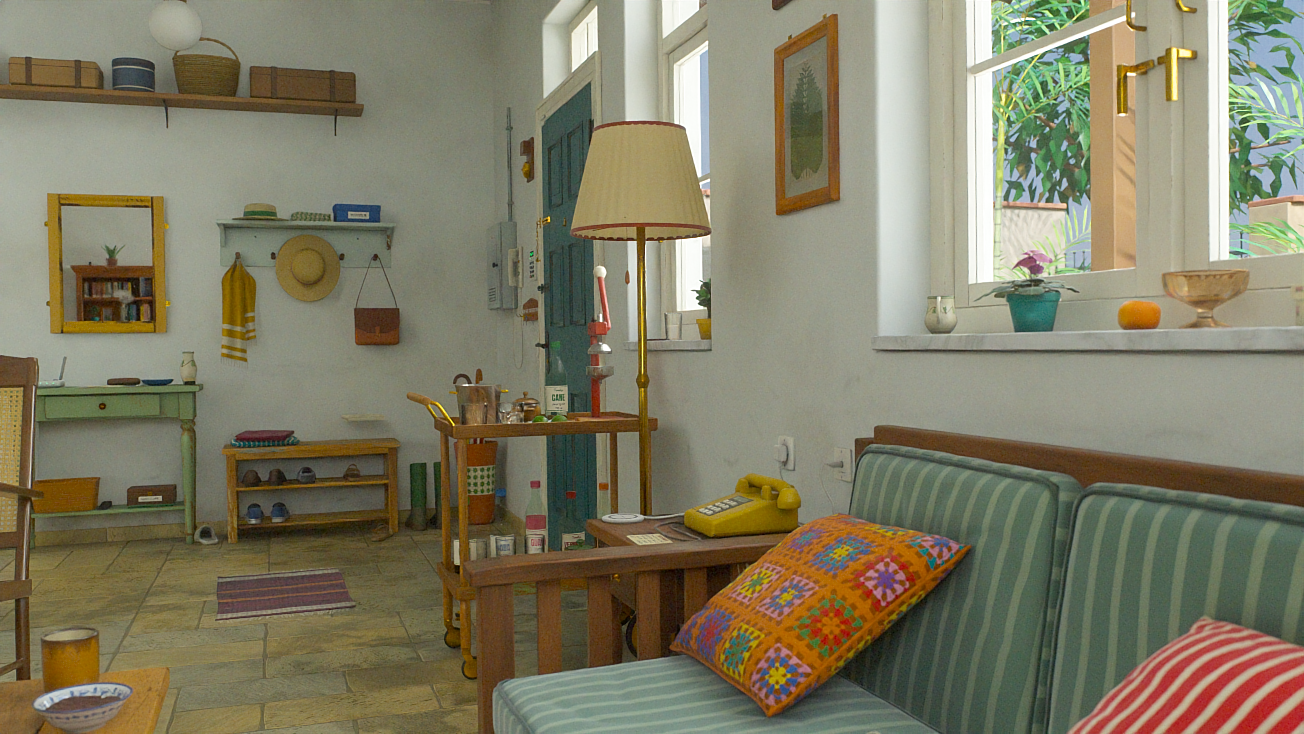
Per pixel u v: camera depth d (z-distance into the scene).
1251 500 1.284
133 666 3.388
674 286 3.909
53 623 3.933
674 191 2.762
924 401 2.139
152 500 5.494
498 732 1.796
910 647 1.821
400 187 6.099
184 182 5.721
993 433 1.933
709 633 1.831
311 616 4.005
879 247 2.297
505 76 5.928
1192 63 1.681
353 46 5.997
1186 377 1.516
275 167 5.873
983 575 1.675
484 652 1.909
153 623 3.924
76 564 5.025
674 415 3.497
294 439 5.657
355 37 6.000
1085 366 1.707
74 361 5.562
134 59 5.432
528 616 3.972
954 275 2.295
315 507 5.979
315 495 5.978
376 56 6.040
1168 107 1.701
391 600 4.248
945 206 2.284
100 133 5.581
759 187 2.847
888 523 1.937
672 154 2.783
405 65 6.095
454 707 2.981
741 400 2.987
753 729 1.581
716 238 3.132
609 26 4.081
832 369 2.492
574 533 3.566
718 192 3.111
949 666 1.716
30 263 5.485
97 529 5.602
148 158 5.660
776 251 2.758
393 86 6.075
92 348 5.589
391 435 6.110
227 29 5.777
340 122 5.983
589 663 2.001
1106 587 1.423
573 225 2.840
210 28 5.748
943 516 1.792
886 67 2.292
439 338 6.190
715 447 3.173
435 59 6.150
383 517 5.790
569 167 4.623
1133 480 1.502
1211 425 1.476
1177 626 1.303
